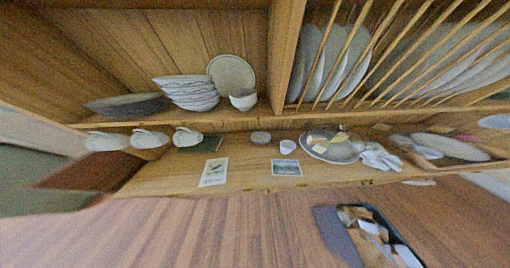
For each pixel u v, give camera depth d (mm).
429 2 162
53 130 811
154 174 473
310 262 692
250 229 834
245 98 281
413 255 442
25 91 242
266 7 275
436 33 265
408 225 841
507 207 933
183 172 480
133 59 361
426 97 375
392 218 880
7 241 796
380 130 747
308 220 876
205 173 473
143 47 337
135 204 996
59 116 282
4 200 688
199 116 319
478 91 320
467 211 913
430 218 876
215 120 316
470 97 333
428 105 370
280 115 319
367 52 214
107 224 873
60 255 734
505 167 478
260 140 618
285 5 166
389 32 349
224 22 304
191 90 257
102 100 313
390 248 478
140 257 721
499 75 274
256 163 517
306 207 955
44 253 743
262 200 1009
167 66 386
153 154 527
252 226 849
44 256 731
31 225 875
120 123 298
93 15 278
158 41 328
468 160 483
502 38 220
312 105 331
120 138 323
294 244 762
